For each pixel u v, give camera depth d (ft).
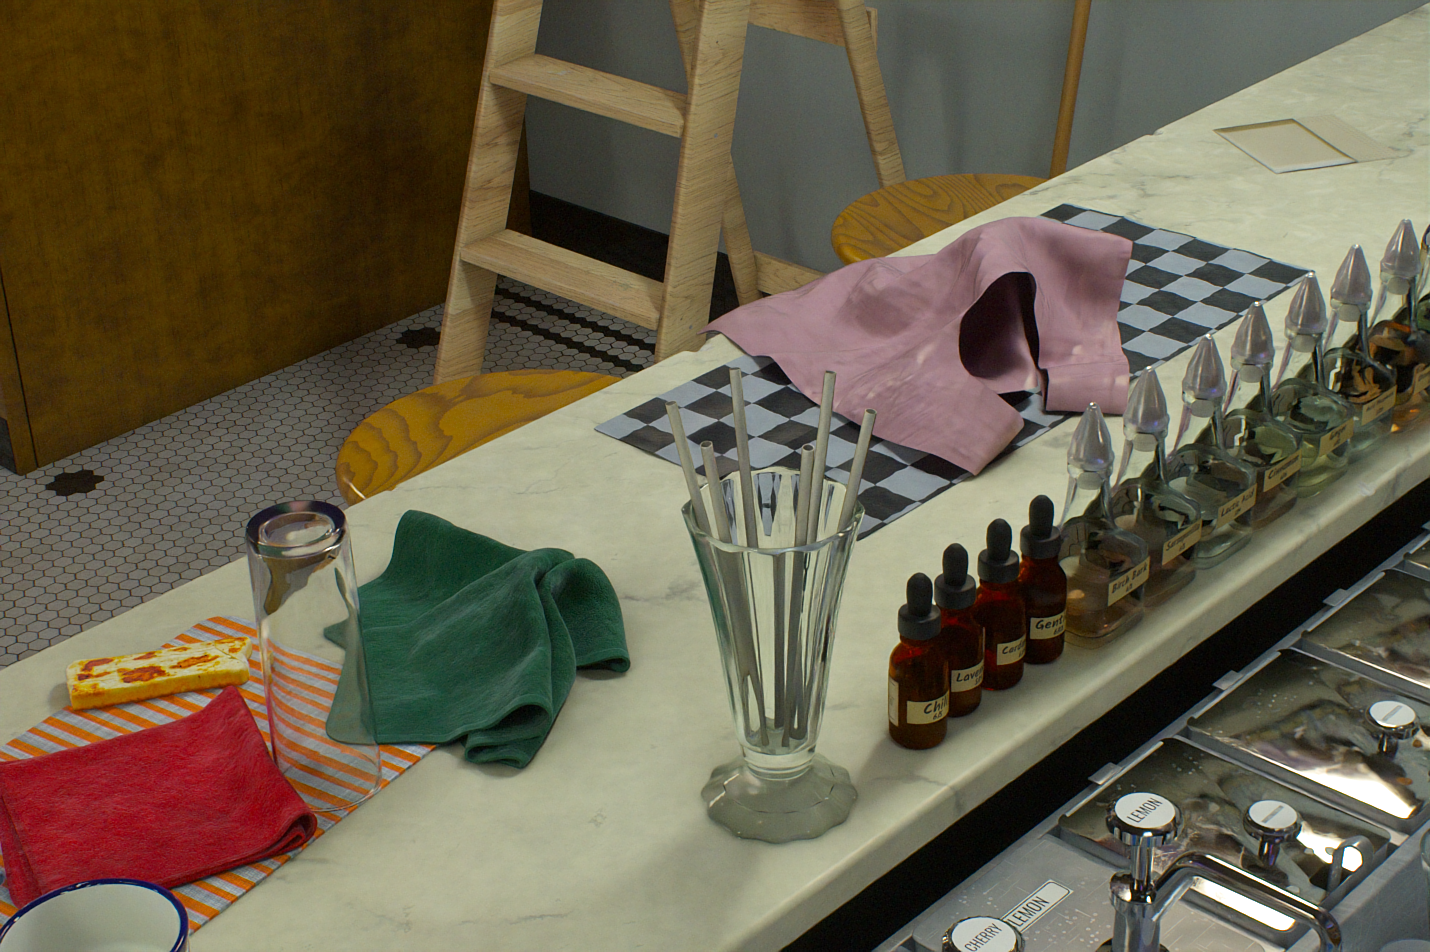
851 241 8.659
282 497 11.826
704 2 9.471
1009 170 11.549
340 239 13.228
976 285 5.412
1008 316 5.528
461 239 10.597
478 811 4.107
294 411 12.710
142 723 4.378
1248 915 4.082
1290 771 4.465
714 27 9.500
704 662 4.518
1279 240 6.319
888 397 5.354
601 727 4.330
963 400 5.200
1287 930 4.044
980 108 11.533
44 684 4.522
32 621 10.813
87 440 12.366
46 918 3.319
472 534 4.723
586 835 4.035
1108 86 10.946
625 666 4.494
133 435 12.510
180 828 4.040
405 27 13.108
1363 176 6.726
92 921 3.359
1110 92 10.951
